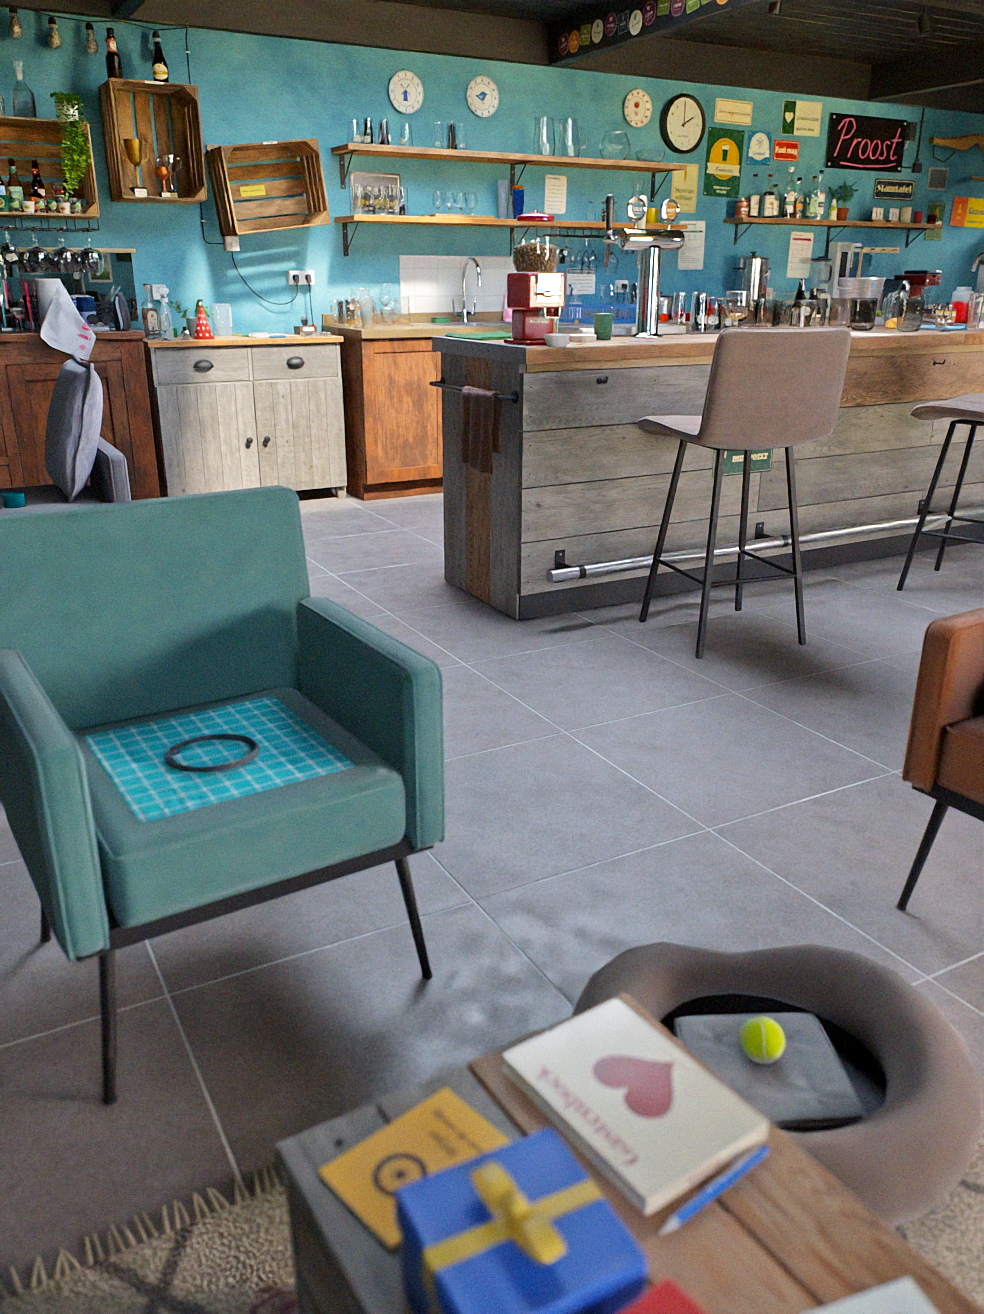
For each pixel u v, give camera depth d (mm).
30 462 4827
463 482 3920
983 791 1798
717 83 6479
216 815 1519
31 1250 1327
